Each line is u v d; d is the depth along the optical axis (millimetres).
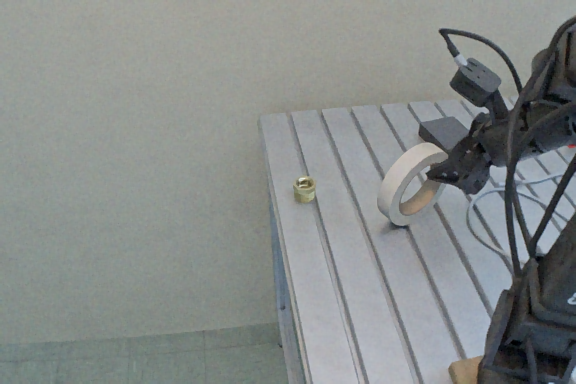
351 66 828
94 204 971
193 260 1134
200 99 836
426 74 856
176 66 784
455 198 634
